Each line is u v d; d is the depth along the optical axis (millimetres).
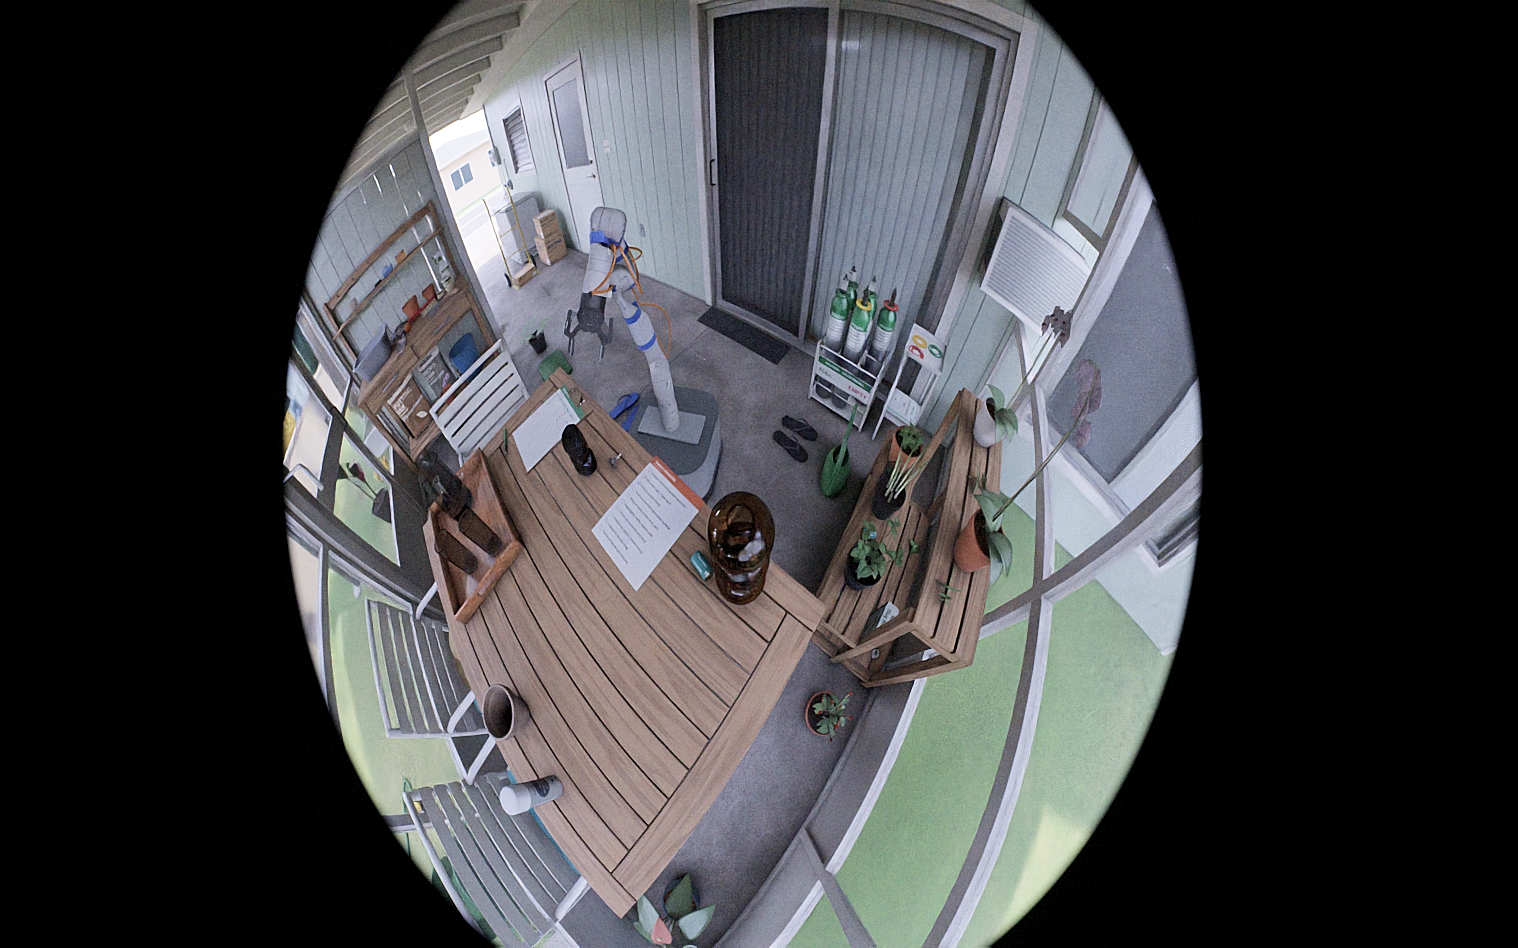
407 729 384
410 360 1243
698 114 1536
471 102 2223
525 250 3487
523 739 501
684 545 787
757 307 2391
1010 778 275
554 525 801
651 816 457
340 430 741
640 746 538
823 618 986
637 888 360
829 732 912
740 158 1808
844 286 1488
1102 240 394
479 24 790
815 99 1169
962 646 572
